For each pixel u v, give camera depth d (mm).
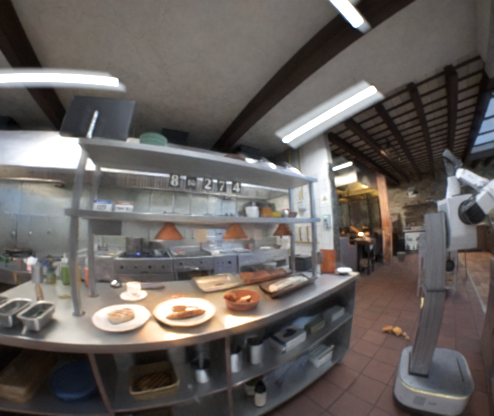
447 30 504
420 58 923
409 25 667
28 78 700
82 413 229
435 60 849
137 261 1956
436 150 2684
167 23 950
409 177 4948
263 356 773
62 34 669
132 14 781
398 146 2903
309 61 1198
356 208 5290
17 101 1040
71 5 486
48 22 499
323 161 2702
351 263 2650
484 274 1311
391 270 3356
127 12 749
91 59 1061
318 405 663
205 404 640
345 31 831
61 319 391
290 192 1493
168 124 2519
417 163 3611
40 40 593
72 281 485
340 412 557
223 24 1033
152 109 2100
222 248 3380
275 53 1343
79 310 472
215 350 682
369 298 2214
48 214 1863
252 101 2027
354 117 2245
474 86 808
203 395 486
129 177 2558
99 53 1034
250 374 631
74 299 472
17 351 284
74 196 541
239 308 731
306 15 902
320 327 995
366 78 1454
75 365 422
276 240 3604
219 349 637
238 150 3447
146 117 2257
